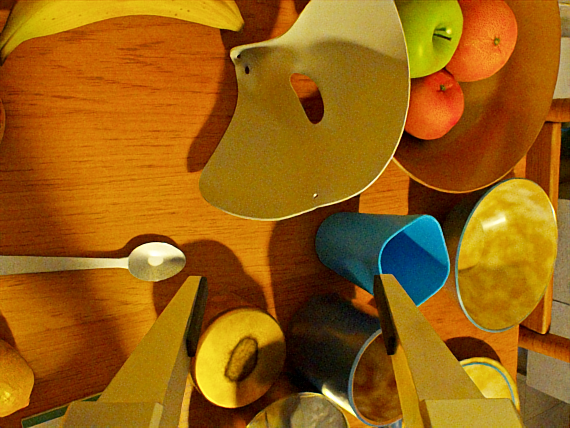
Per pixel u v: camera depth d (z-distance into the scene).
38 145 0.361
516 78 0.524
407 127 0.477
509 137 0.510
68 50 0.363
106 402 0.128
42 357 0.380
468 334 0.607
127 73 0.385
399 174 0.525
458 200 0.571
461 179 0.477
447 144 0.514
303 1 0.448
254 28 0.429
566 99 0.718
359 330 0.417
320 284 0.494
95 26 0.370
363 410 0.440
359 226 0.435
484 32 0.454
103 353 0.402
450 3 0.418
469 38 0.456
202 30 0.408
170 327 0.162
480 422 0.122
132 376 0.142
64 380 0.390
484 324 0.530
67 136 0.370
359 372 0.493
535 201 0.553
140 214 0.402
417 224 0.435
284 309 0.478
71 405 0.128
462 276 0.578
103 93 0.378
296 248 0.476
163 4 0.362
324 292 0.497
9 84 0.348
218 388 0.396
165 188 0.410
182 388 0.156
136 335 0.413
